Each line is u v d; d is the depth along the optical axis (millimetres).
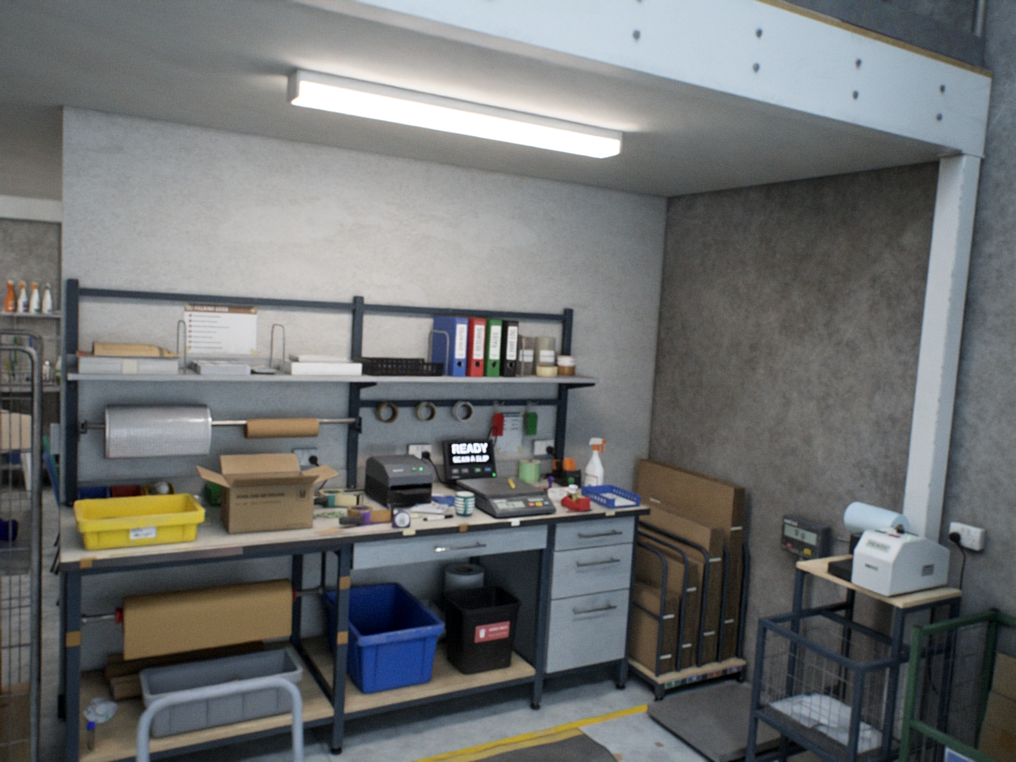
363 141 3451
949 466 3115
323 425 3729
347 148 3636
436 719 3483
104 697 3133
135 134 3222
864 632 3055
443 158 3746
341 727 3163
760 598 3945
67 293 3126
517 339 3816
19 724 2900
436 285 3929
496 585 4004
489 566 4070
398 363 3539
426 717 3494
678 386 4474
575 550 3599
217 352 3463
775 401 3870
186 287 3376
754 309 3990
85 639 3334
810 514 3687
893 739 2951
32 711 2525
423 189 3842
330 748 3212
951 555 3106
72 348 3152
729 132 2885
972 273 3041
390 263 3802
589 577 3655
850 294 3508
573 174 3977
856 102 2635
